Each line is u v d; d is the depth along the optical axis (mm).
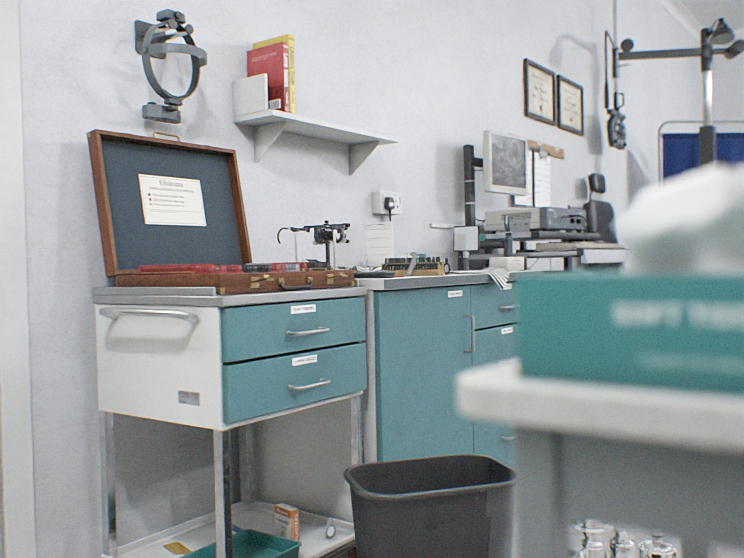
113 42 1925
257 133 2325
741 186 444
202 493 2157
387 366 1951
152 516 2014
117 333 1725
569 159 4517
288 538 1873
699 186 460
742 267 449
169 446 2062
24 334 1709
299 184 2510
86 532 1852
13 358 1688
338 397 1840
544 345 478
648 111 5904
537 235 3019
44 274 1767
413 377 2053
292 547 1756
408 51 3065
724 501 436
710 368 416
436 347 2154
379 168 2891
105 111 1904
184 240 1975
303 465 2092
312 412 2067
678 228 464
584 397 442
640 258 490
